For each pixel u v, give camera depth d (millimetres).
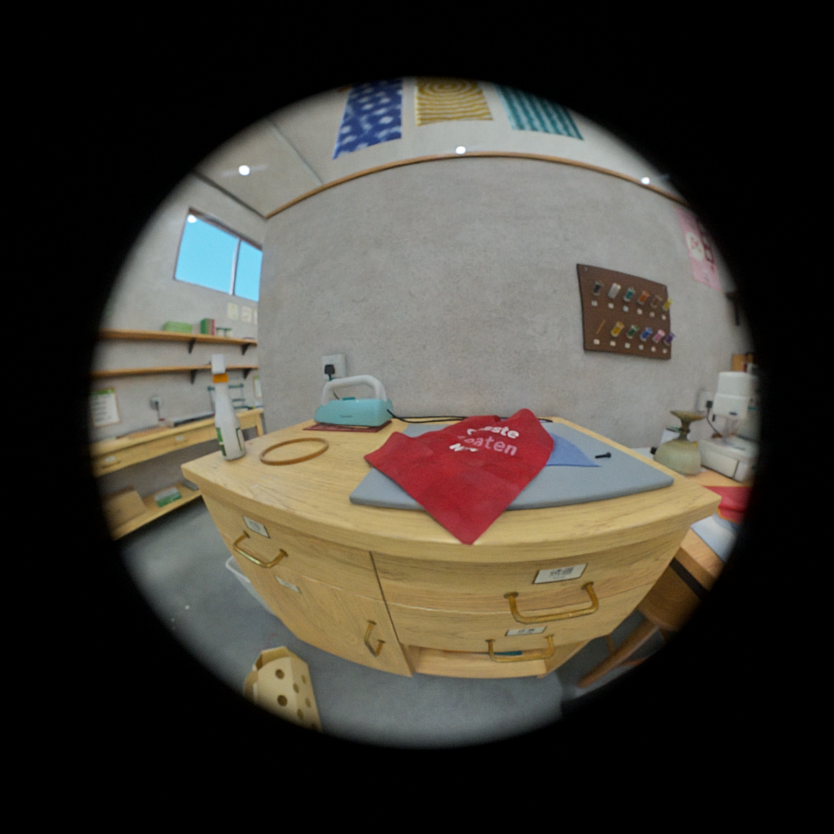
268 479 236
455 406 644
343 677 325
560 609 171
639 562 139
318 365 699
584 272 462
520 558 138
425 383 646
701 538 116
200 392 1398
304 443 407
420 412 668
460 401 639
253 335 2039
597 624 171
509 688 279
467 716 213
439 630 214
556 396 580
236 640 326
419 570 184
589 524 135
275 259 638
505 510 177
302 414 756
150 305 743
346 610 242
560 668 295
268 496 195
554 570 157
